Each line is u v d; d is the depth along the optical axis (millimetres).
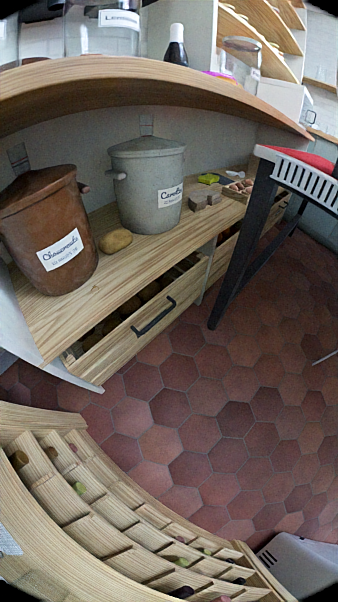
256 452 505
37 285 340
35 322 343
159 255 461
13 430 216
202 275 673
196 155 771
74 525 132
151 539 187
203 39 138
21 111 91
